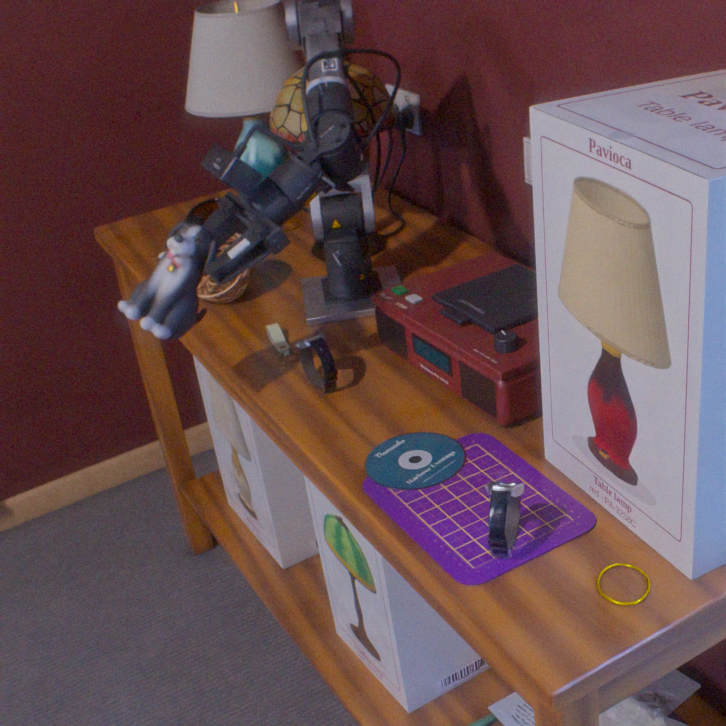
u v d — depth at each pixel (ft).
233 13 5.524
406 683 5.413
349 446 4.201
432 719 5.491
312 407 4.449
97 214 7.321
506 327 4.384
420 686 5.493
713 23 4.027
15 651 6.704
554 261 3.567
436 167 6.163
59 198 7.083
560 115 3.271
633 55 4.461
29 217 6.997
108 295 7.644
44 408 7.674
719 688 5.750
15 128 6.664
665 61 4.321
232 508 7.000
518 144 5.401
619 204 3.144
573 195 3.333
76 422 7.899
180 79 7.281
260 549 6.648
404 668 5.356
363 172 5.003
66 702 6.342
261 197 4.061
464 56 5.501
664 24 4.241
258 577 6.422
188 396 8.456
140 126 7.244
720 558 3.569
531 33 4.969
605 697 3.487
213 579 7.360
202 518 6.971
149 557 7.554
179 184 7.636
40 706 6.303
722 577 3.543
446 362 4.392
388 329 4.698
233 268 4.050
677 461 3.357
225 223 4.153
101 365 7.843
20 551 7.592
